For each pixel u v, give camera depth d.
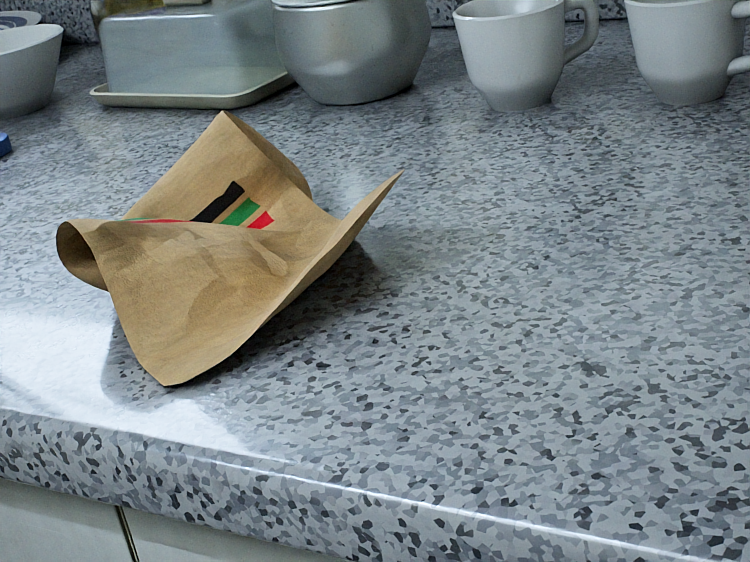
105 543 0.468
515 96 0.626
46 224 0.599
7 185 0.676
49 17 1.050
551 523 0.305
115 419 0.396
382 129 0.648
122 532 0.458
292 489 0.347
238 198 0.522
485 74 0.623
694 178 0.503
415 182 0.560
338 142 0.640
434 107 0.670
